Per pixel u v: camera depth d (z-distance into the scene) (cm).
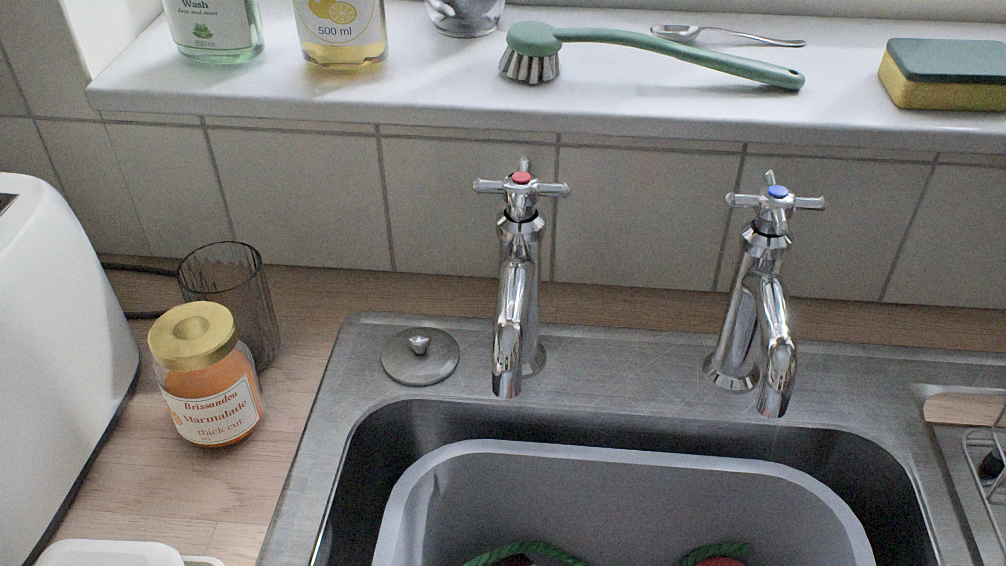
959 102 64.4
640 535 70.1
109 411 63.7
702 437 67.5
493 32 76.0
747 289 59.7
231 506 60.0
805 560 65.7
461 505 69.0
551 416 67.7
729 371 67.3
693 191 70.5
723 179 69.4
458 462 66.3
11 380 52.3
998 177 66.8
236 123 70.3
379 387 68.4
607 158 69.1
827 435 66.0
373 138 70.0
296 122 69.7
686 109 65.2
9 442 52.4
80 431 60.0
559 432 68.7
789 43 73.8
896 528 63.3
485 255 77.3
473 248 76.9
